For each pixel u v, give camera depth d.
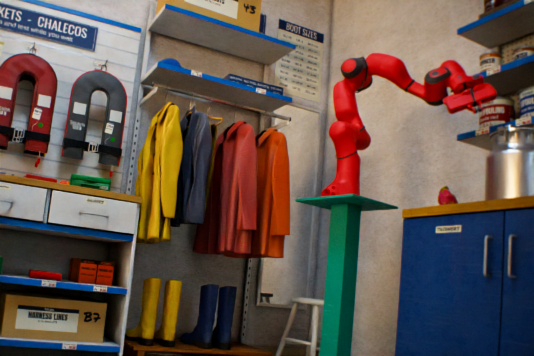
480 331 1.716
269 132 3.051
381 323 2.962
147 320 2.739
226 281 3.360
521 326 1.577
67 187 2.494
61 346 2.437
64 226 2.490
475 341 1.728
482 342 1.702
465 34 2.375
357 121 2.392
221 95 3.257
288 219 2.823
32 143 2.750
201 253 3.163
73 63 3.054
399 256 2.913
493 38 2.368
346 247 2.264
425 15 2.967
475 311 1.748
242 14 3.170
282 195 2.836
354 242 2.297
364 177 3.297
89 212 2.527
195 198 2.700
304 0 3.802
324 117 3.778
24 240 2.866
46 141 2.766
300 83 3.716
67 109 3.018
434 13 2.900
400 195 2.976
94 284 2.659
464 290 1.805
